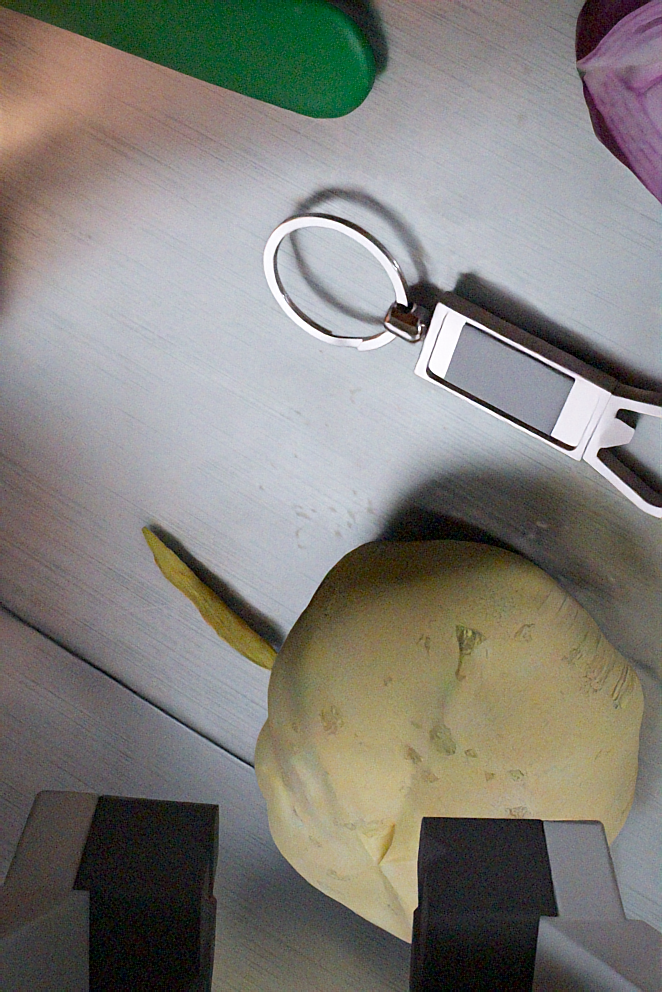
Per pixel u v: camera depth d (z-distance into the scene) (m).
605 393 0.338
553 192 0.324
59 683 0.488
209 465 0.418
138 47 0.339
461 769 0.367
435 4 0.313
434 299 0.353
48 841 0.134
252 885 0.459
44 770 0.469
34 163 0.388
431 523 0.391
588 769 0.363
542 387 0.345
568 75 0.308
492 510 0.379
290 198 0.357
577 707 0.362
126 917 0.128
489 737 0.363
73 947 0.127
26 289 0.414
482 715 0.363
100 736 0.479
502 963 0.129
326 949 0.451
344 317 0.368
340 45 0.320
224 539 0.431
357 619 0.373
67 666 0.492
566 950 0.125
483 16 0.309
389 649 0.369
